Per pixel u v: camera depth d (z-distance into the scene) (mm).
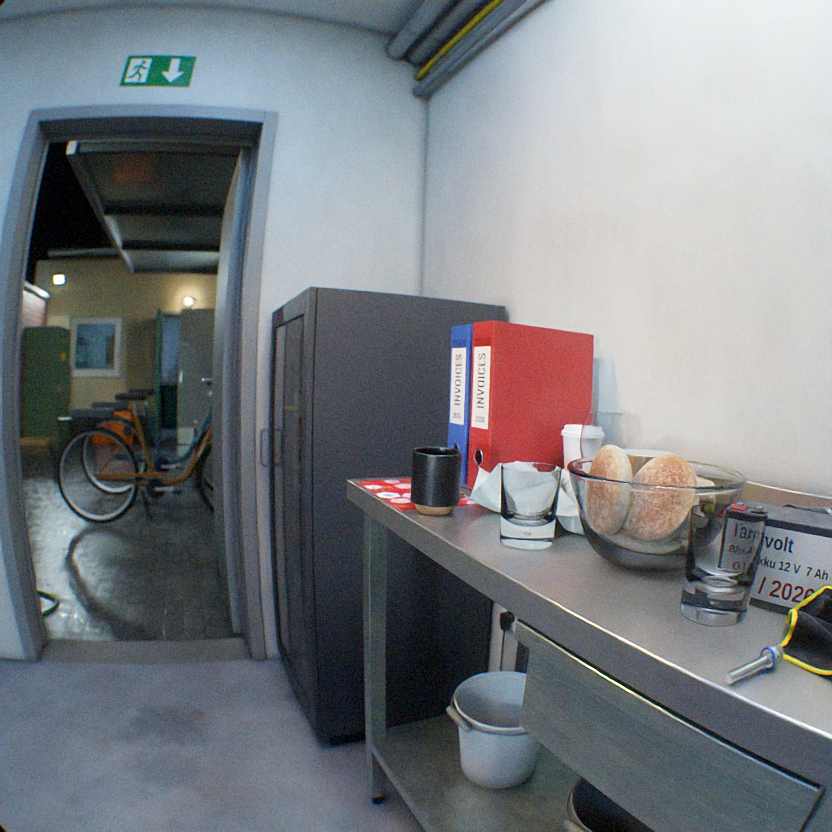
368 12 1724
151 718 1334
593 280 1192
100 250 6986
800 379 708
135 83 1461
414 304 1377
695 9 773
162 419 9760
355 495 1044
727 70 748
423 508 825
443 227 1889
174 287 7882
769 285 756
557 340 1067
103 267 7264
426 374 1407
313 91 1790
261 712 1508
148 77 1480
